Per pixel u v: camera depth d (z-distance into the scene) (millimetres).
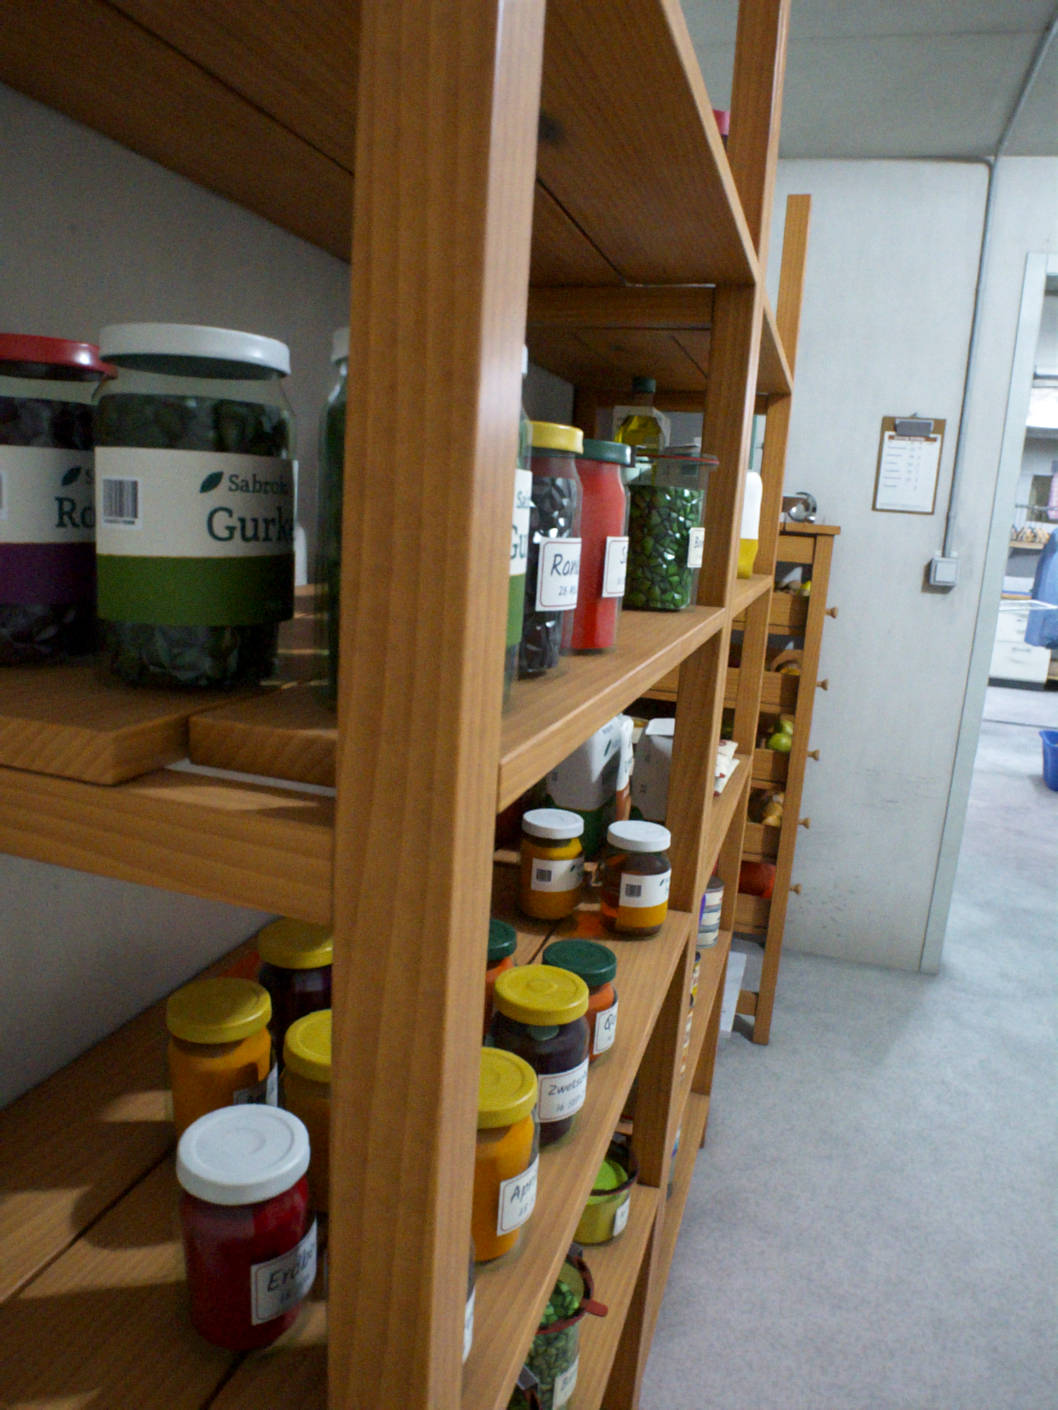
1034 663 8562
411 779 297
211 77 533
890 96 2157
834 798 2877
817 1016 2589
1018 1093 2261
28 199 583
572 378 1688
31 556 428
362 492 285
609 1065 761
